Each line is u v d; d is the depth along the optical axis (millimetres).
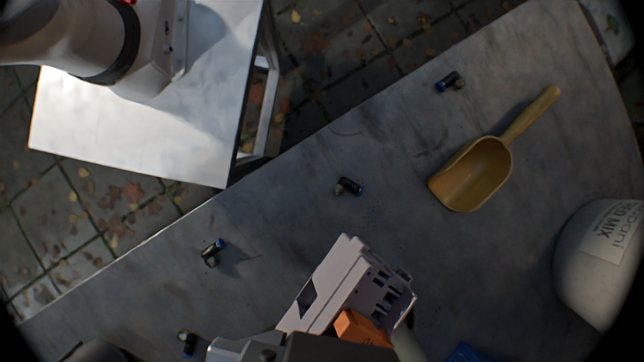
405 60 1212
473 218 381
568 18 379
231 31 524
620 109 389
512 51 375
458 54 371
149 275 361
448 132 374
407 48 1211
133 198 1170
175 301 364
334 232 371
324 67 1197
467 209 348
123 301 360
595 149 388
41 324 355
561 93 382
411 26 1210
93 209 1167
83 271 1173
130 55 396
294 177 366
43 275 1162
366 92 1209
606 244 304
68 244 1166
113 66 382
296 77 1193
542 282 391
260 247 367
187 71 522
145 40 427
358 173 370
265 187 365
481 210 381
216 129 529
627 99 1117
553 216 388
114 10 364
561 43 379
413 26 1210
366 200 372
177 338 366
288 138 1199
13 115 1131
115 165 521
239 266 367
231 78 527
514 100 378
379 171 372
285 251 369
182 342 366
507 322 390
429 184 369
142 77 454
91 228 1170
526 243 387
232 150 532
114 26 354
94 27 316
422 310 382
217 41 523
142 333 363
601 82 385
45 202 1153
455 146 376
